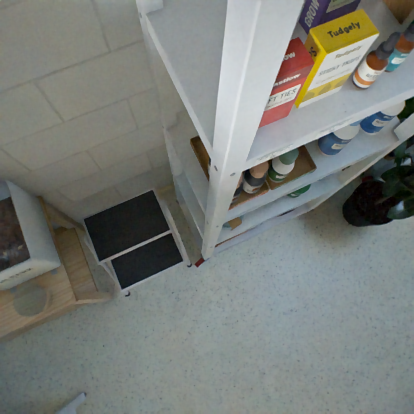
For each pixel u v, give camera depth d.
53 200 1.466
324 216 2.018
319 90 0.538
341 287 1.914
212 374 1.778
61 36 0.743
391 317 1.880
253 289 1.896
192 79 0.579
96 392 1.739
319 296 1.897
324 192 1.454
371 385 1.787
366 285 1.921
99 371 1.765
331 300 1.894
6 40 0.695
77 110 0.993
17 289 1.265
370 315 1.879
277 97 0.480
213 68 0.586
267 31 0.253
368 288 1.917
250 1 0.230
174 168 1.357
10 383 1.738
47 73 0.819
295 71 0.433
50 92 0.881
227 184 0.605
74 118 1.021
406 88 0.587
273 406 1.747
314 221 2.009
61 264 1.294
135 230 1.482
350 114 0.571
